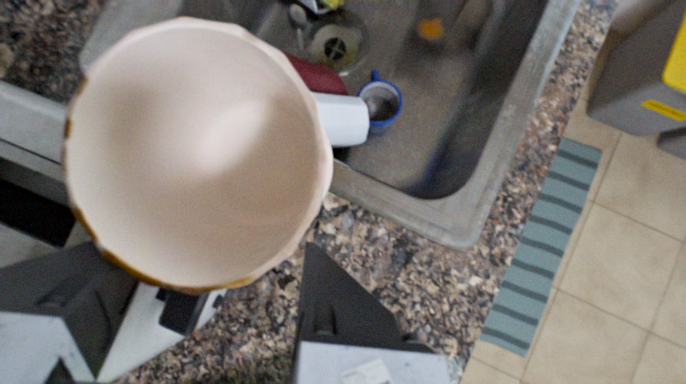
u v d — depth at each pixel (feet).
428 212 1.221
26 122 0.633
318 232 1.228
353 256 1.218
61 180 0.619
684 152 4.022
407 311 1.198
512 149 1.234
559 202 4.148
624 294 4.049
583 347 4.000
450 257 1.213
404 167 1.772
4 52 1.259
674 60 3.120
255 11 1.789
